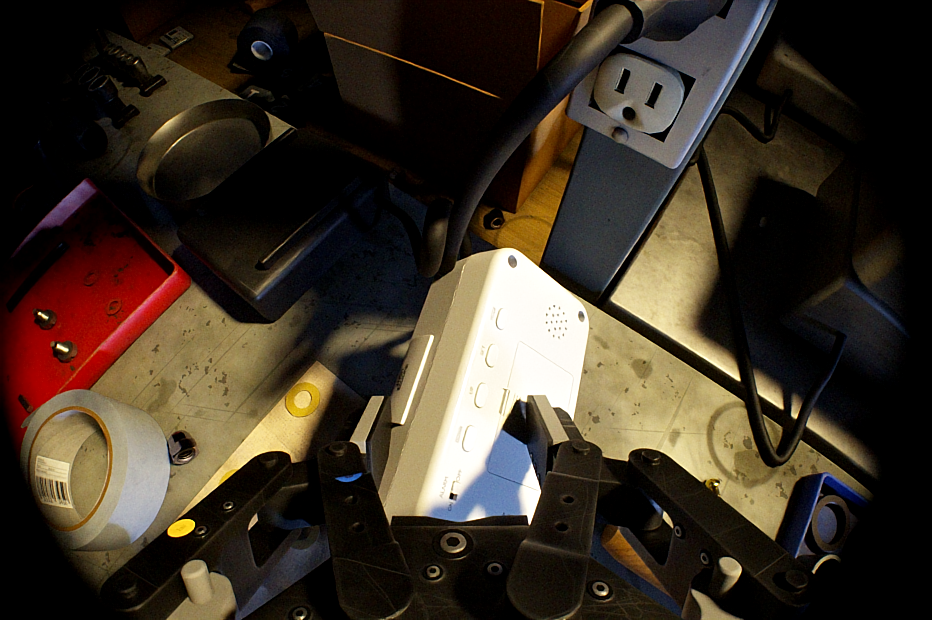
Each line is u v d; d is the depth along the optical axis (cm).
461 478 13.6
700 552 7.9
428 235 12.2
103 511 21.5
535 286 17.6
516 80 32.9
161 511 25.6
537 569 6.3
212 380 29.8
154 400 29.1
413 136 48.2
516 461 15.3
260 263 28.0
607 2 7.9
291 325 31.7
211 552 7.7
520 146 39.7
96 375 29.2
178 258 34.7
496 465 14.7
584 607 6.4
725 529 7.8
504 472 14.9
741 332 30.0
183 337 31.4
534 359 16.8
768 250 34.2
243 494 9.3
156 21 71.6
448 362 15.3
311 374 29.8
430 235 12.2
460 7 29.2
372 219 34.5
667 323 31.3
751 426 27.6
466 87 37.7
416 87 41.4
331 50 43.9
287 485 10.5
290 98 58.1
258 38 56.6
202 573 6.9
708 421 27.9
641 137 15.6
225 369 30.2
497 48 31.0
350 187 31.1
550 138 44.5
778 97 41.7
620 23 7.5
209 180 37.7
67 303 32.6
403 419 15.4
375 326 31.6
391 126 49.1
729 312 31.6
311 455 27.3
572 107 16.6
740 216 35.9
